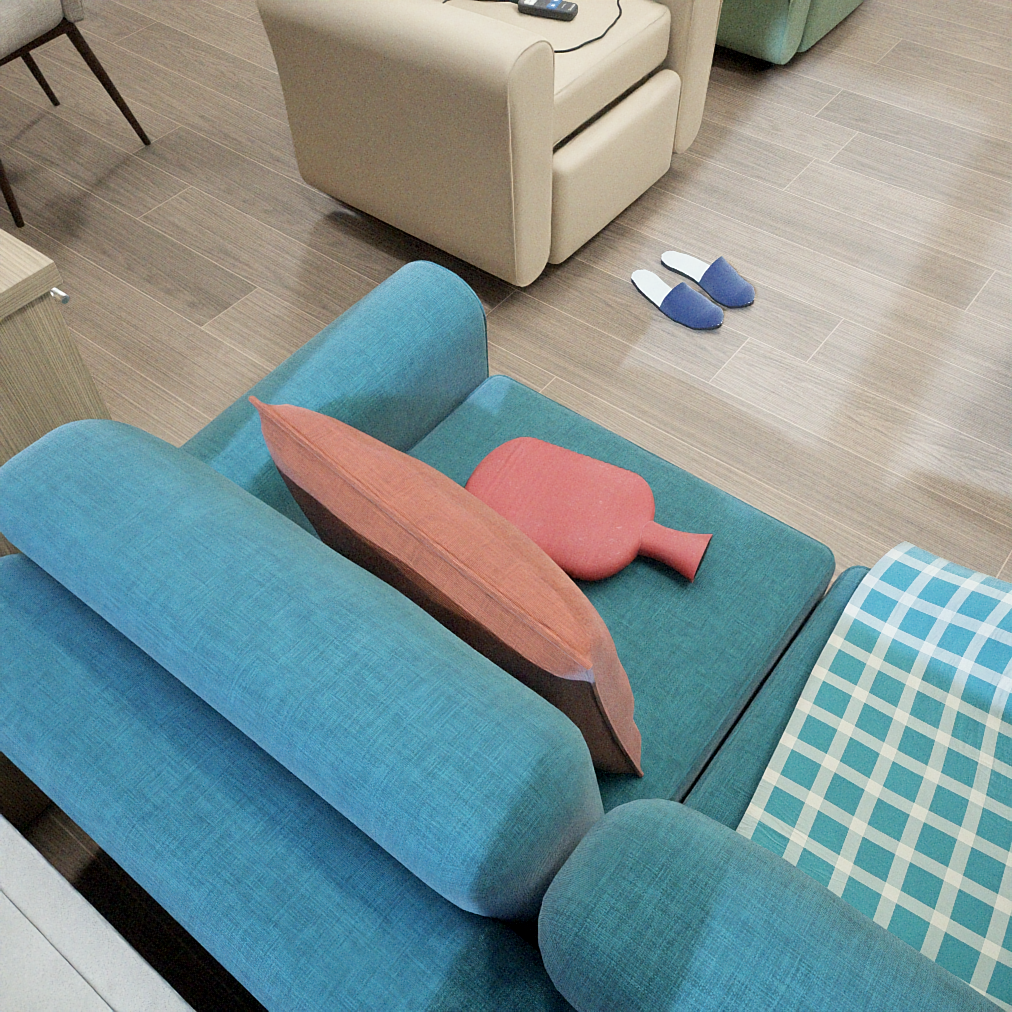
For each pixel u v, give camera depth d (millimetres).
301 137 2349
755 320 2270
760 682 1219
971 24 3105
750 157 2682
